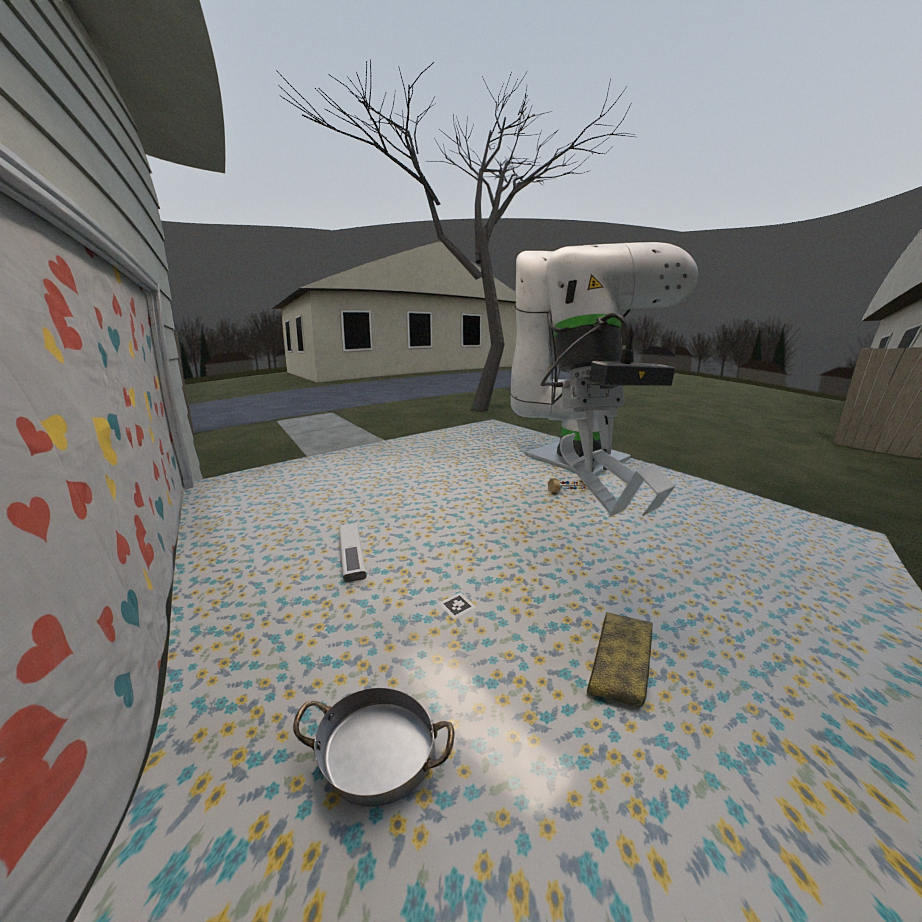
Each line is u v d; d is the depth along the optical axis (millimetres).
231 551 609
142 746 257
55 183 468
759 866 202
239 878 196
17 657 182
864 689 310
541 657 415
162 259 1195
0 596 182
